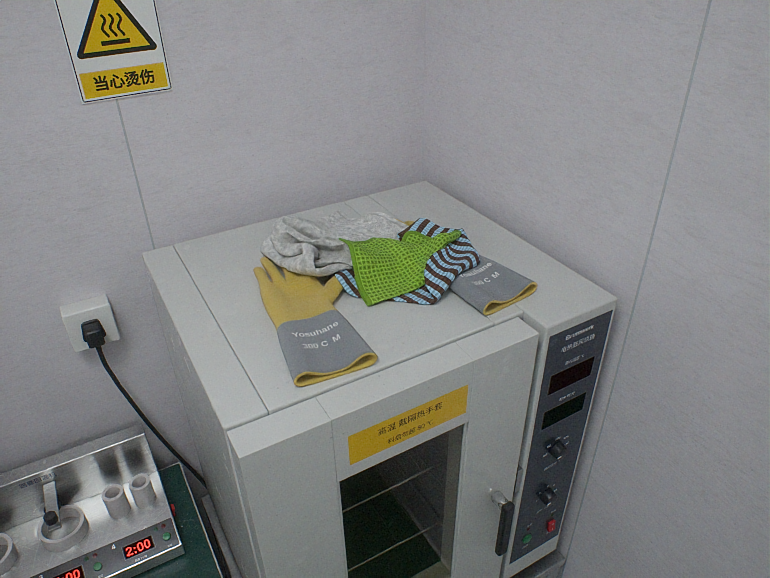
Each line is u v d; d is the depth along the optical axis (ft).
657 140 2.691
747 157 2.350
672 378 3.009
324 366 2.570
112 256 3.655
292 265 3.126
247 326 2.890
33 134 3.124
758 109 2.257
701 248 2.652
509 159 3.633
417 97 4.223
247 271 3.322
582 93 2.991
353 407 2.439
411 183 4.560
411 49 4.018
